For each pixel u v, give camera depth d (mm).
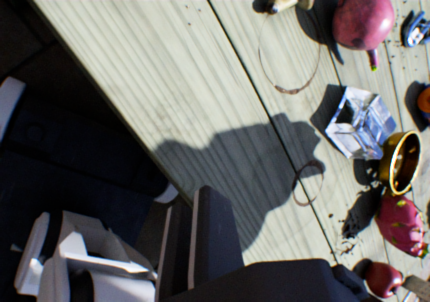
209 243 119
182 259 131
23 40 783
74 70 877
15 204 720
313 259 81
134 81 240
